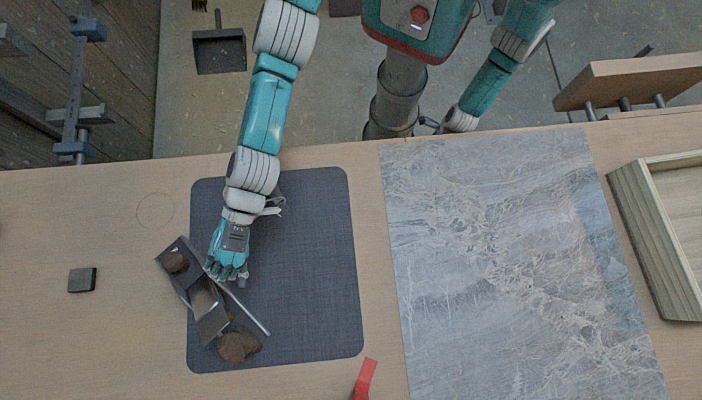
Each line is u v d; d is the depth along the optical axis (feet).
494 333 1.996
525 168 2.281
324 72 5.765
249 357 1.947
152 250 2.114
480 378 1.930
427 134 5.469
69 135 3.156
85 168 2.256
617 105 2.945
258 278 2.068
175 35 5.941
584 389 1.920
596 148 2.329
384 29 1.987
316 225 2.160
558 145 2.329
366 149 2.311
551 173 2.272
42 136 3.379
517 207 2.206
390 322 2.012
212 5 6.123
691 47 5.956
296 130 5.467
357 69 5.787
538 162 2.293
